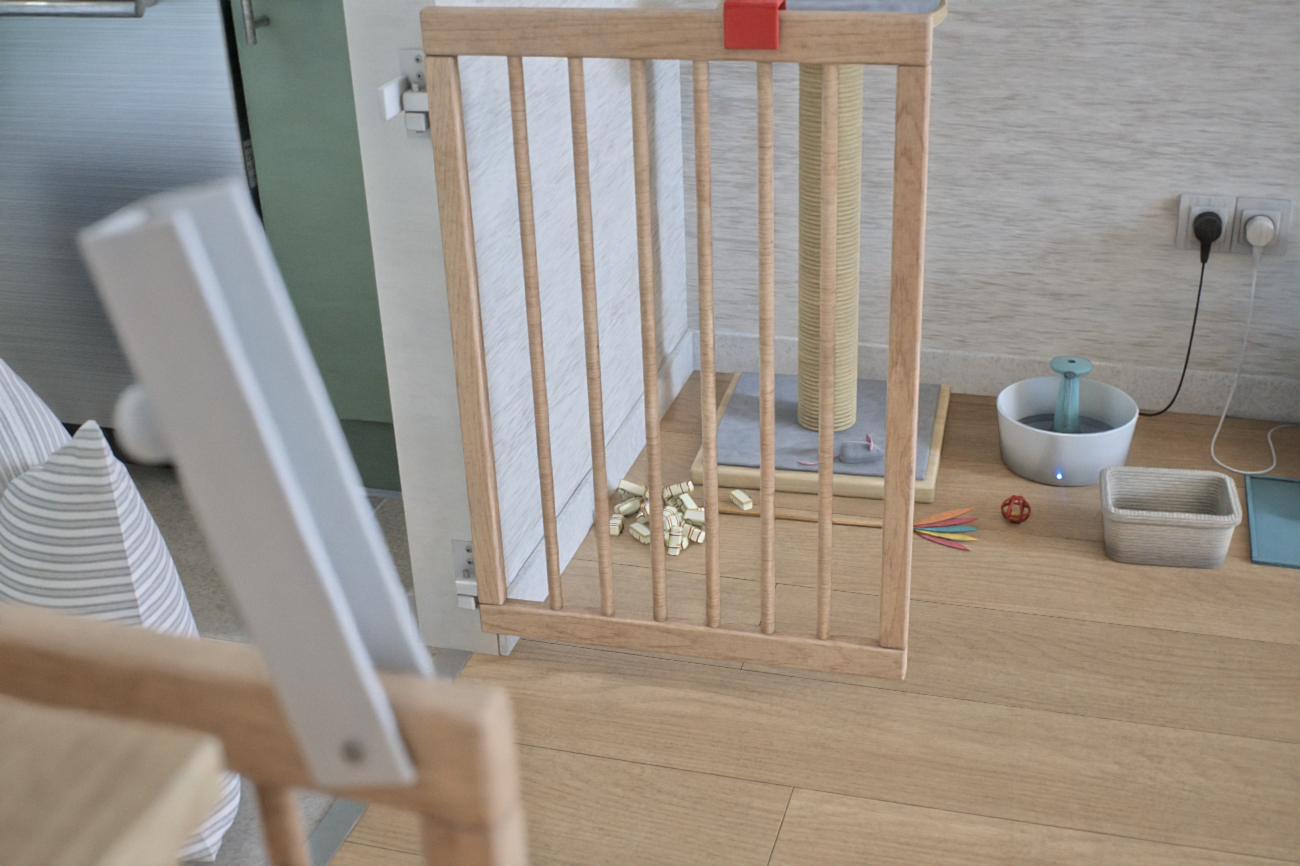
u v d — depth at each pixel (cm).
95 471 137.6
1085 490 216.1
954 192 232.5
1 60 199.3
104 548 141.3
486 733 49.1
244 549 47.9
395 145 159.9
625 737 171.0
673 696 177.4
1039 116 224.0
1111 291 232.2
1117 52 216.9
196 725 53.0
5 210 209.7
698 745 169.2
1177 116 218.4
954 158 230.2
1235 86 214.3
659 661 183.6
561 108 188.6
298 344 47.6
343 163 193.1
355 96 158.8
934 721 171.3
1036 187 228.6
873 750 167.3
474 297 162.4
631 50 146.0
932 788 161.3
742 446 224.6
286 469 46.3
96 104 198.1
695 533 206.3
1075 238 230.3
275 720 51.6
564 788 163.6
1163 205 224.4
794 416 232.7
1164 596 191.6
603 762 167.3
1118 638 184.0
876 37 139.8
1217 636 183.4
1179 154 220.6
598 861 153.5
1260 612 187.5
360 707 49.3
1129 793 159.2
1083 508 211.7
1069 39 218.0
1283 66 211.4
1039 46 219.6
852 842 154.5
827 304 152.8
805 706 174.7
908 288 149.6
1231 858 149.9
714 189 243.2
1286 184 218.1
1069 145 224.5
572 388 202.6
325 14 184.9
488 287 171.9
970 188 231.5
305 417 48.6
